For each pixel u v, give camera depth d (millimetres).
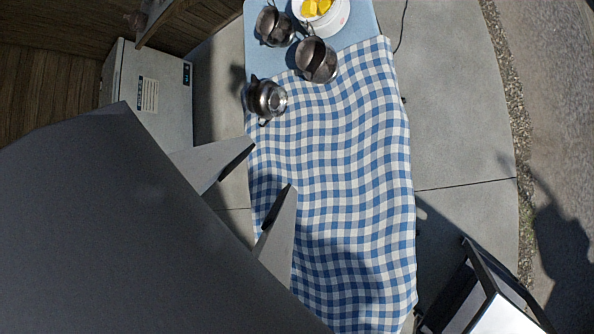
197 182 78
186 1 1280
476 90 989
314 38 439
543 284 764
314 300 532
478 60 968
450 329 801
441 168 1109
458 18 1005
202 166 84
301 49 458
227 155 100
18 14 765
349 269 487
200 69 2142
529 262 827
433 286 1119
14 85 1017
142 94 1681
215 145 98
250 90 541
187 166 78
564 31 634
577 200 663
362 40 465
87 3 1110
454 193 1072
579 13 537
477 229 1001
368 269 465
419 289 1161
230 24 1925
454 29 1025
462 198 1049
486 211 976
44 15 953
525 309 814
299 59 463
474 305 752
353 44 474
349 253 488
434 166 1129
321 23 459
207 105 2069
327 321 514
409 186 433
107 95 1526
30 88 1166
